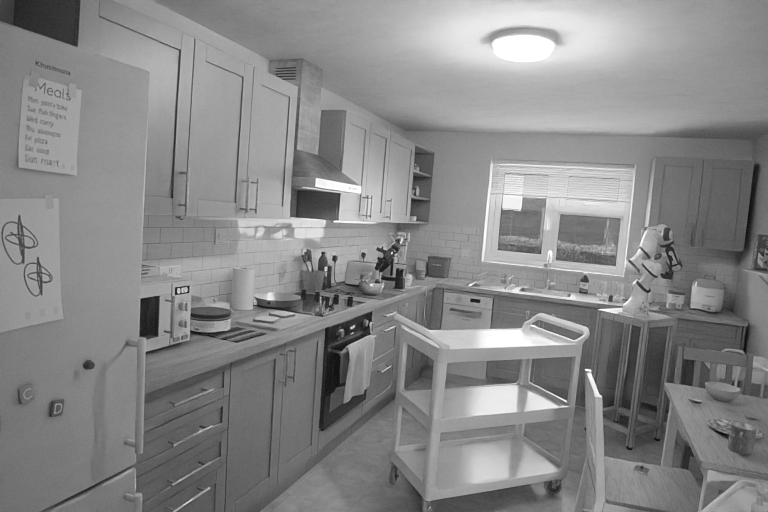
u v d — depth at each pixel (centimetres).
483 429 375.7
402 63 295.9
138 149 144.6
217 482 206.8
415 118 463.3
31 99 114.8
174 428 181.1
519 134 495.5
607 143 467.3
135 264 147.8
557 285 488.6
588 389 228.7
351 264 406.9
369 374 324.7
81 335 133.5
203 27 256.0
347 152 344.5
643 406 417.7
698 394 249.8
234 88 234.1
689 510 194.3
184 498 189.2
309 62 306.6
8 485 118.2
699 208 413.9
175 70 200.5
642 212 459.4
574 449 351.8
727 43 220.1
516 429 324.9
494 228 524.8
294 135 283.0
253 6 225.0
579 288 474.6
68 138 124.4
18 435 119.7
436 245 530.2
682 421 211.9
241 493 224.6
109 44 172.0
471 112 417.4
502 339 288.0
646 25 210.1
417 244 537.6
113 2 170.5
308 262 377.0
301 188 301.4
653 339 407.0
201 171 220.3
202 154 219.7
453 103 389.8
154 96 192.4
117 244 141.3
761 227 384.9
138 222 147.3
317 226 383.9
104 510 145.1
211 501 205.5
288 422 256.6
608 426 397.5
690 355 299.6
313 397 278.7
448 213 524.8
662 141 450.6
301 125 304.9
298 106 301.7
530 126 456.2
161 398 175.1
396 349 395.0
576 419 407.9
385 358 374.6
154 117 193.6
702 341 394.1
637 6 192.9
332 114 340.9
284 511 254.4
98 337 138.5
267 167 264.3
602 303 418.5
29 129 115.2
